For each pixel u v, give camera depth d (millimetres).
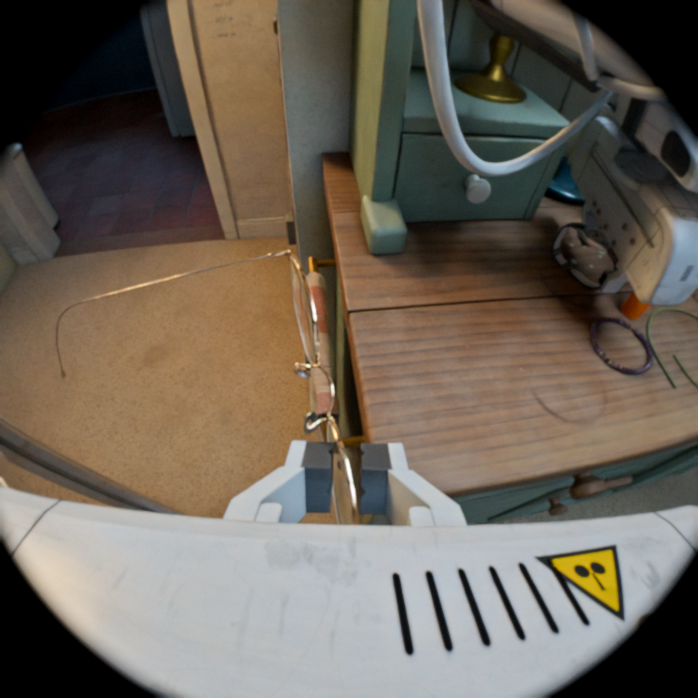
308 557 64
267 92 1195
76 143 2353
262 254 1653
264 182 1492
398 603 55
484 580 60
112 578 55
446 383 287
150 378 1252
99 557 59
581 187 337
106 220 1785
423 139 324
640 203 253
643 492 1072
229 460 1100
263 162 1417
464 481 242
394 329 317
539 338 318
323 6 350
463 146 152
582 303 347
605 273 318
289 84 419
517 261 378
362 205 378
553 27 161
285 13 351
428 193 375
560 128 327
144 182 2003
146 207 1852
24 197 1376
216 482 1058
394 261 369
